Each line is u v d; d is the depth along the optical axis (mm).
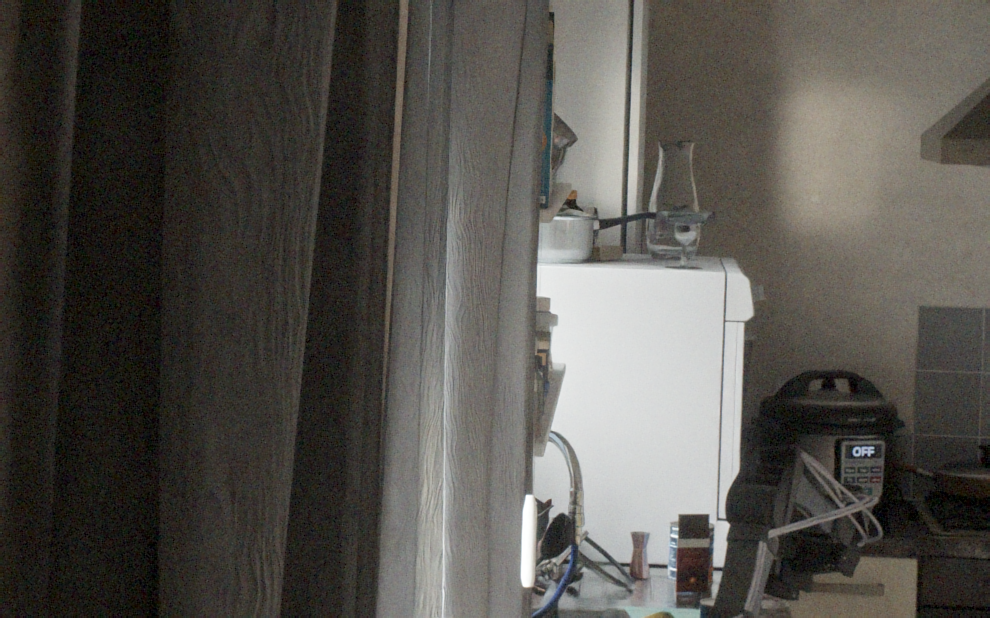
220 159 1430
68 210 1498
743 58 7013
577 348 5904
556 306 5906
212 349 1435
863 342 7010
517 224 3630
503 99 3599
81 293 1475
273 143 1444
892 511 6806
